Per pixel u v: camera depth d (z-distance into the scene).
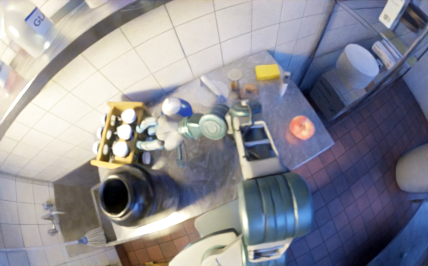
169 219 0.600
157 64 0.614
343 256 1.040
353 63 0.729
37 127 0.534
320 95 1.244
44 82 0.220
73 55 0.218
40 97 0.439
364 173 1.245
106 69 0.520
